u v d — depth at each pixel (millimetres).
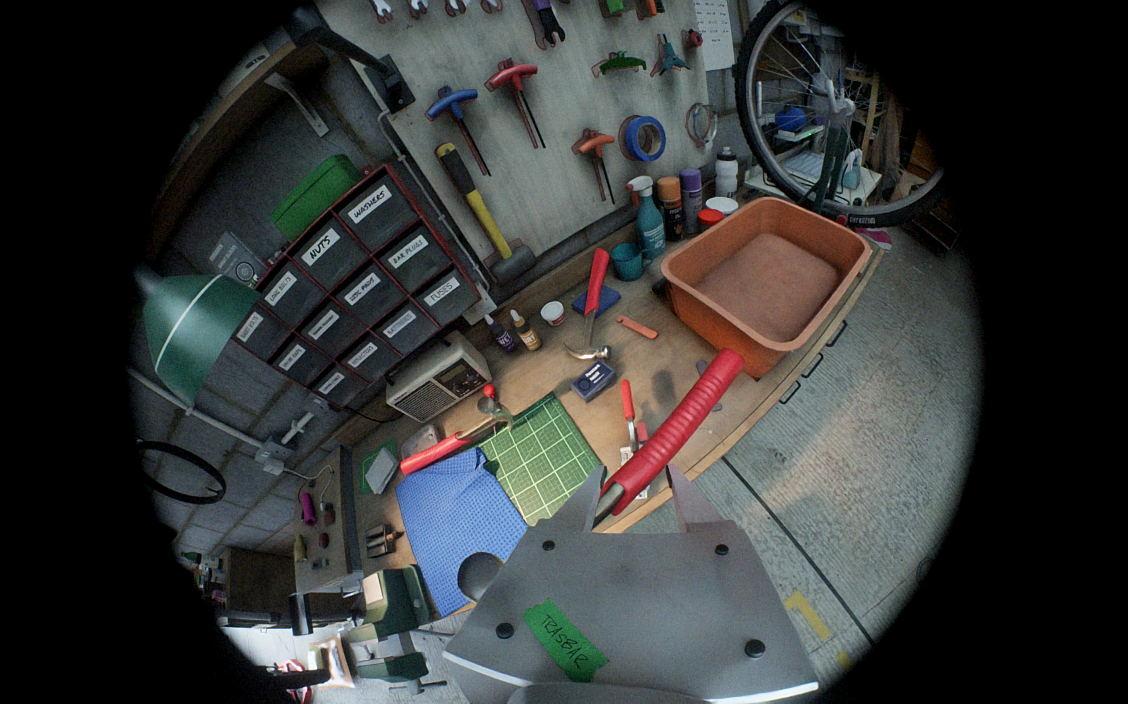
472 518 496
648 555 94
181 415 357
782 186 582
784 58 488
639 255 670
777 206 528
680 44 392
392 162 398
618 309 688
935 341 792
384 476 611
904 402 791
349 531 566
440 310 550
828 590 584
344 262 437
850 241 393
